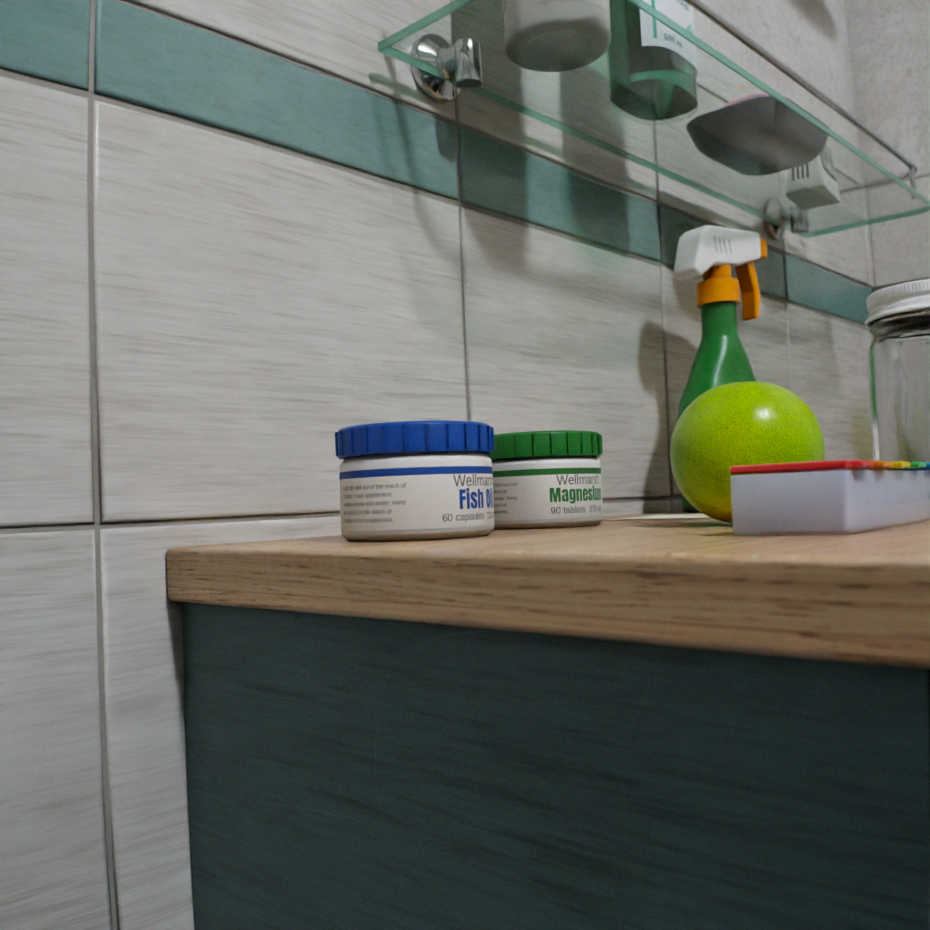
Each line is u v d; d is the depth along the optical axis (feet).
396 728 1.122
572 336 2.287
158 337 1.470
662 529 1.371
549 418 2.202
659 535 1.182
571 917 0.939
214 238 1.555
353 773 1.178
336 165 1.767
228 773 1.379
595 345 2.358
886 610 0.700
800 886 0.772
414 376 1.879
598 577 0.883
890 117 3.852
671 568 0.829
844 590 0.723
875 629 0.706
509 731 0.996
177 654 1.466
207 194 1.550
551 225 2.247
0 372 1.289
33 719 1.296
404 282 1.873
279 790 1.289
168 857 1.433
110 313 1.414
